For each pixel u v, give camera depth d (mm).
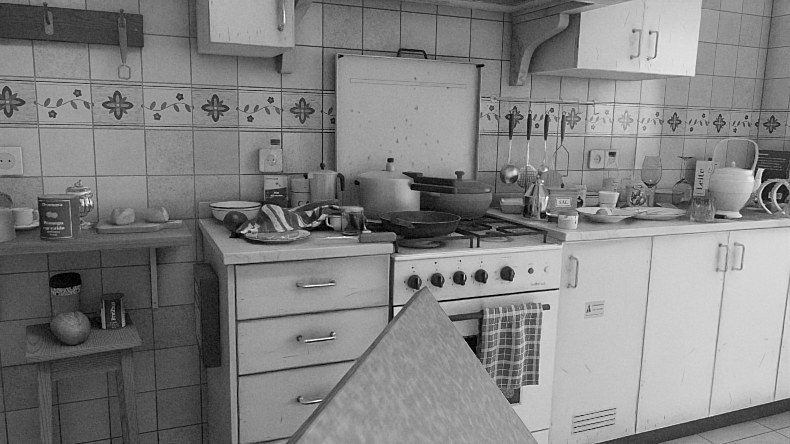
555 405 2109
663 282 2222
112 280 2021
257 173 2155
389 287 1801
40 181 1894
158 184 2031
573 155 2691
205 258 2059
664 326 2260
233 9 1723
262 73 2108
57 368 1705
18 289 1917
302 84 2168
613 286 2129
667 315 2257
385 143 2295
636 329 2205
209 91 2049
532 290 1973
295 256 1633
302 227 1839
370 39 2241
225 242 1702
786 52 2979
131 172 1993
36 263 1925
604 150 2753
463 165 2441
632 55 2307
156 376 2127
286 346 1685
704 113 2963
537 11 2301
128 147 1977
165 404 2155
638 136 2821
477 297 1907
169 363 2138
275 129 2156
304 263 1668
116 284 2028
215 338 1779
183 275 2109
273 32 1776
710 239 2284
